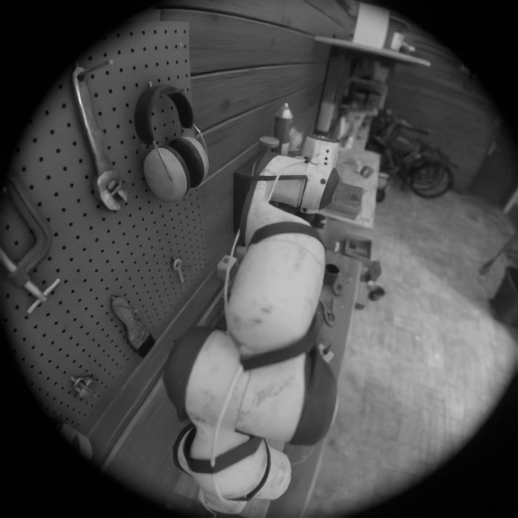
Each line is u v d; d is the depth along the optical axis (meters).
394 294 2.453
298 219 0.332
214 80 0.533
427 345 2.052
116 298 0.445
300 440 0.239
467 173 4.220
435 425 1.559
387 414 1.618
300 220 0.331
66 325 0.356
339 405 1.649
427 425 1.561
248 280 0.256
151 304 0.577
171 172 0.386
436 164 3.611
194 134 0.559
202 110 0.538
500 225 3.850
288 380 0.247
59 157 0.267
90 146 0.294
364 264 2.686
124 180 0.382
